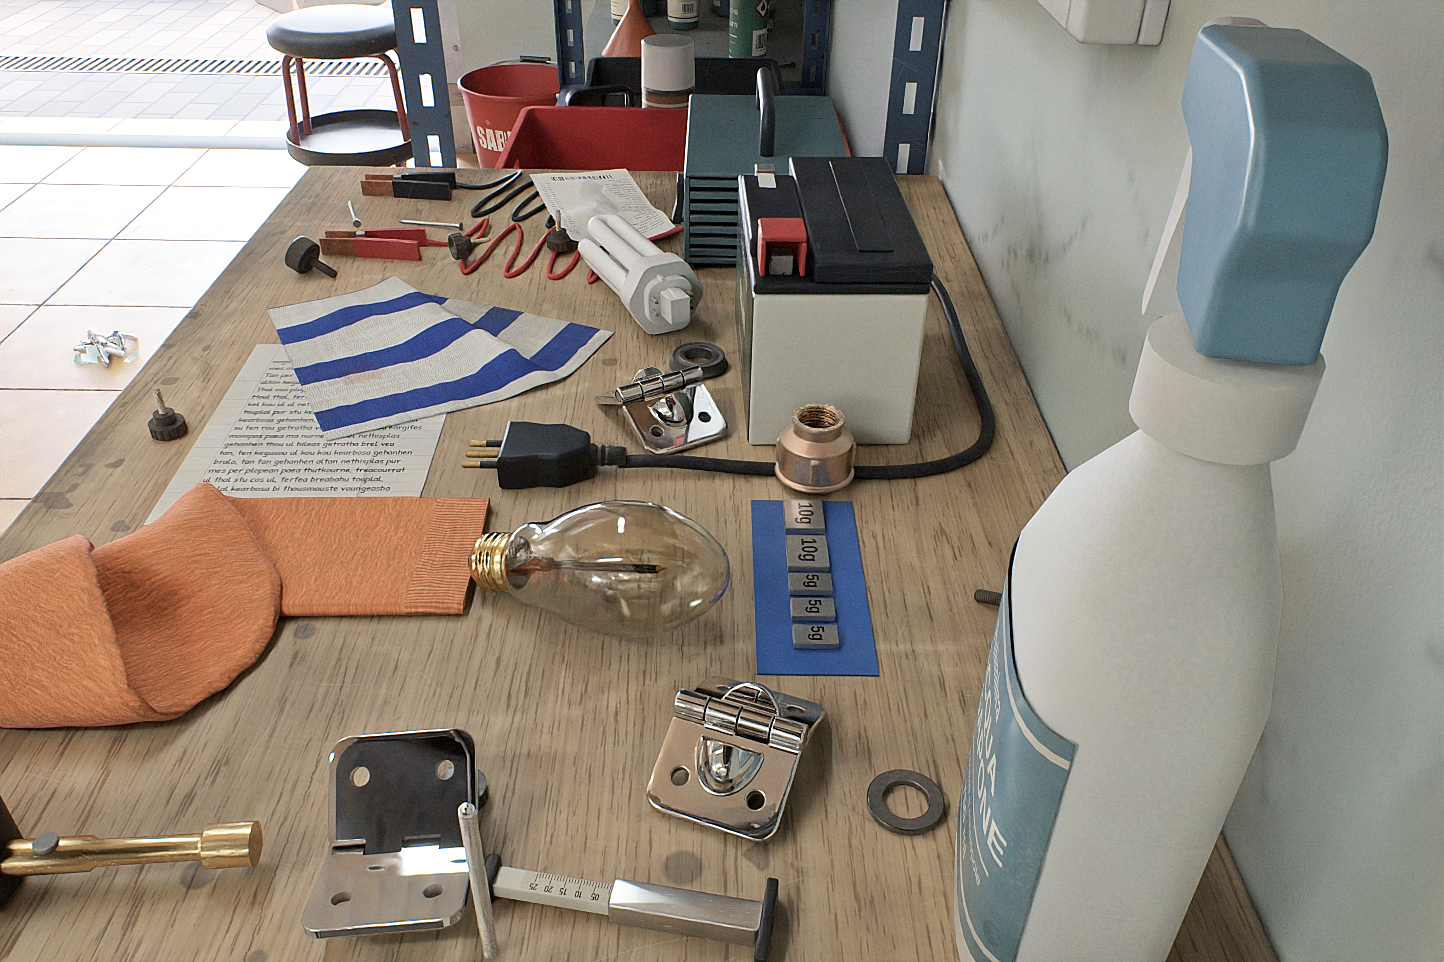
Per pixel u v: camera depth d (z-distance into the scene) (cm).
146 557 48.0
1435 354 29.5
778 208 60.0
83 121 329.7
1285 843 36.8
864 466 57.9
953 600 50.6
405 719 44.4
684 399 60.2
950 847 39.9
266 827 40.1
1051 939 31.7
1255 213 20.8
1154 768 27.3
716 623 49.2
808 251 57.2
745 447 60.4
